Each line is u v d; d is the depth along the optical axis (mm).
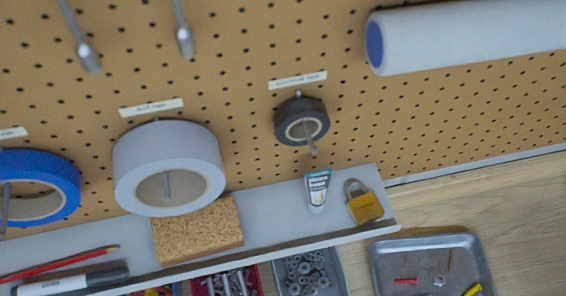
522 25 480
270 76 540
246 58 509
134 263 682
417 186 891
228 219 680
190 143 541
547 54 625
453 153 792
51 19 420
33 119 513
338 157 720
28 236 701
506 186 963
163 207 595
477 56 489
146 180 602
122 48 462
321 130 593
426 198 925
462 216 940
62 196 573
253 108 580
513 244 913
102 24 435
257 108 581
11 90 475
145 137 537
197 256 675
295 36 499
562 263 897
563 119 780
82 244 695
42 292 650
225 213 685
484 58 496
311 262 881
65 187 561
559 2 487
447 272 884
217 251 681
